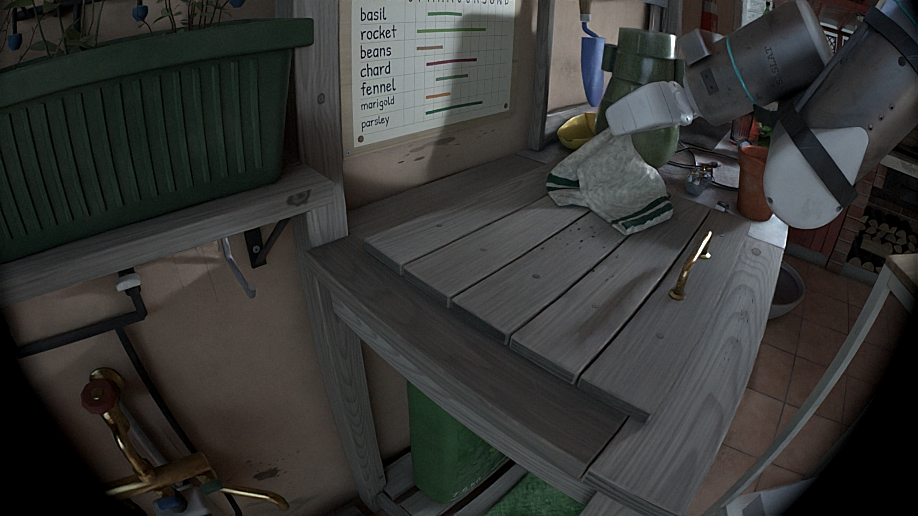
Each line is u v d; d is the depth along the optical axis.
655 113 0.473
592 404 0.313
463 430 0.685
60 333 0.345
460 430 0.681
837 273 1.750
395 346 0.407
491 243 0.531
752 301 0.421
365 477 0.766
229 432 0.578
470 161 0.844
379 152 0.680
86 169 0.240
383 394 0.853
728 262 0.474
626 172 0.616
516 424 0.299
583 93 1.098
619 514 0.250
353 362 0.647
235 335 0.562
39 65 0.182
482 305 0.418
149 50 0.246
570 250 0.517
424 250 0.511
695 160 0.859
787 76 0.362
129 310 0.428
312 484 0.764
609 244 0.529
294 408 0.678
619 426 0.288
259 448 0.634
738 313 0.405
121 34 0.359
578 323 0.390
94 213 0.254
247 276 0.560
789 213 0.319
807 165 0.289
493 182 0.758
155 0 0.377
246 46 0.303
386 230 0.552
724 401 0.290
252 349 0.589
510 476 0.876
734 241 0.523
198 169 0.318
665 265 0.479
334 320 0.596
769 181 0.326
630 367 0.328
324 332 0.593
